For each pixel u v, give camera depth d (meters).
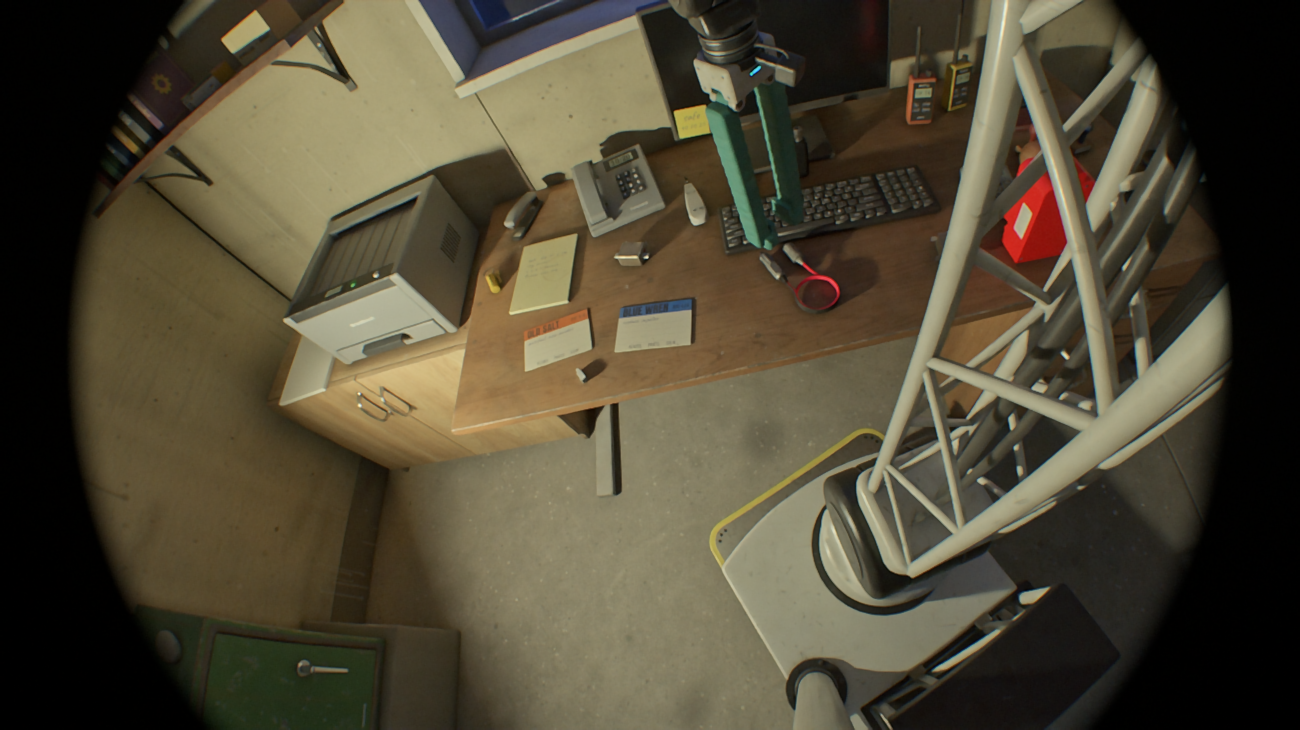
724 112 0.502
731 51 0.440
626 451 1.595
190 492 1.050
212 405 1.180
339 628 1.218
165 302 1.079
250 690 0.750
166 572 0.916
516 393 0.912
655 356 0.857
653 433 1.601
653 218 1.064
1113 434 0.103
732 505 1.390
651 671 1.202
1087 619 0.427
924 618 0.588
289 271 1.432
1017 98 0.104
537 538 1.520
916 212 0.833
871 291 0.789
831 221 0.875
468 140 1.135
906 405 0.260
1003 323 0.893
